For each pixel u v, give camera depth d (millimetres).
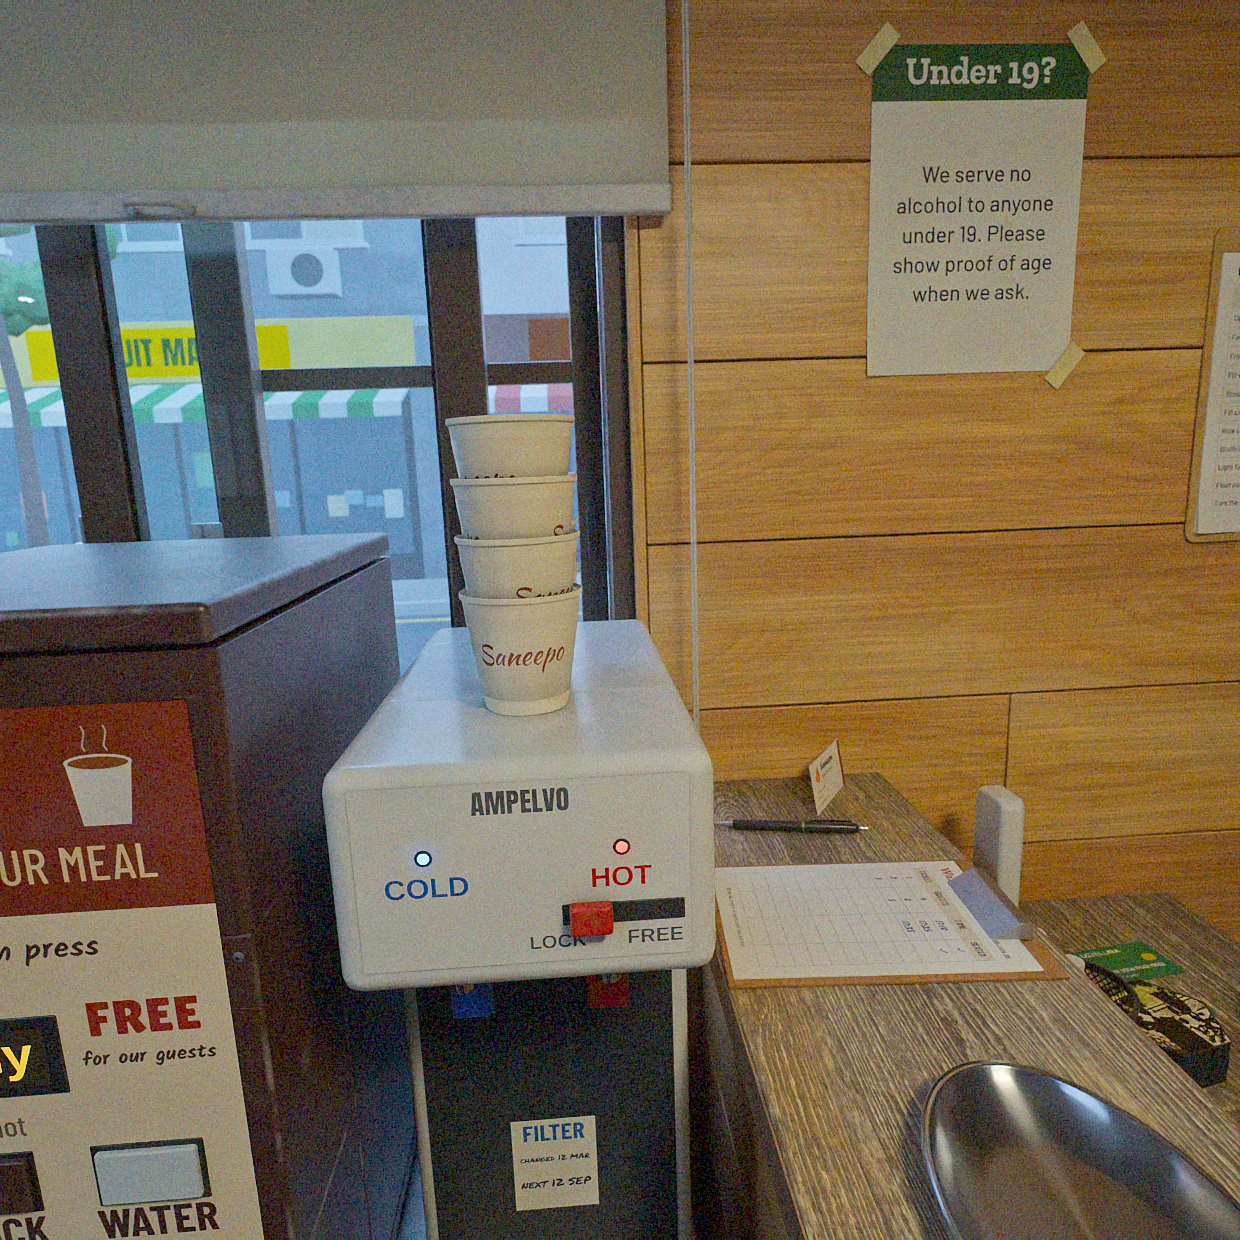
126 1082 402
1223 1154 395
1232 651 889
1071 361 813
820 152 763
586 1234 593
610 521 841
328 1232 482
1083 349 816
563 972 421
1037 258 792
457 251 785
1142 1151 387
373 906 405
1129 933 861
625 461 828
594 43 715
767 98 751
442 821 399
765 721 869
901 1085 445
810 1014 504
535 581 451
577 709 482
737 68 744
